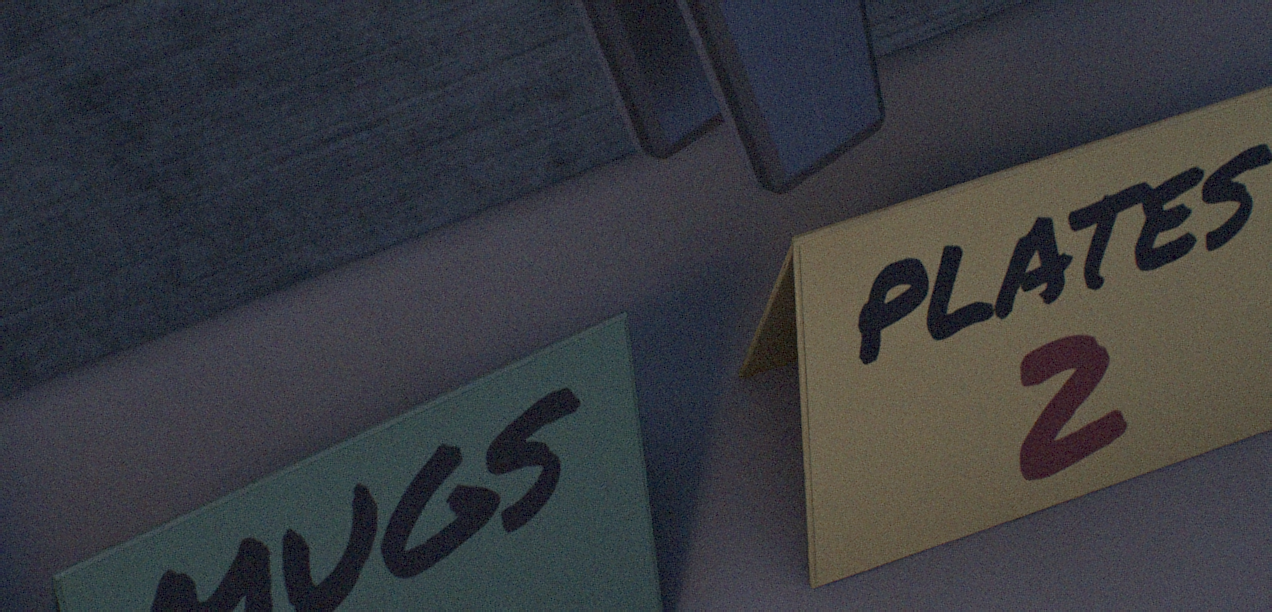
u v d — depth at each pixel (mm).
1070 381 562
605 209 605
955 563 568
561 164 1557
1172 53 626
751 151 456
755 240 602
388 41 1592
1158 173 548
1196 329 566
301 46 1589
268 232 1533
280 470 506
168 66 1581
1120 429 571
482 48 1591
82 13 1597
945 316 547
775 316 560
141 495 571
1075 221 547
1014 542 570
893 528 564
